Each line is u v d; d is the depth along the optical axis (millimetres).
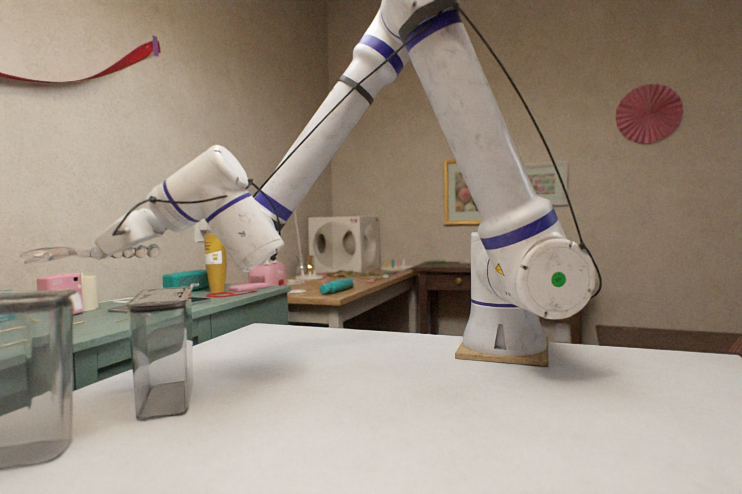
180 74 1971
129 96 1744
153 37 1842
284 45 2692
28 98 1423
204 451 716
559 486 604
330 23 3157
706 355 1134
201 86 2083
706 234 2453
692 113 2441
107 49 1663
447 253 2965
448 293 2980
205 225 2047
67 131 1531
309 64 2952
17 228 1394
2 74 1333
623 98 2529
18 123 1397
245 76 2367
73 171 1549
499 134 916
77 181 1561
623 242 2596
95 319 1318
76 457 710
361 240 2764
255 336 1411
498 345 1135
